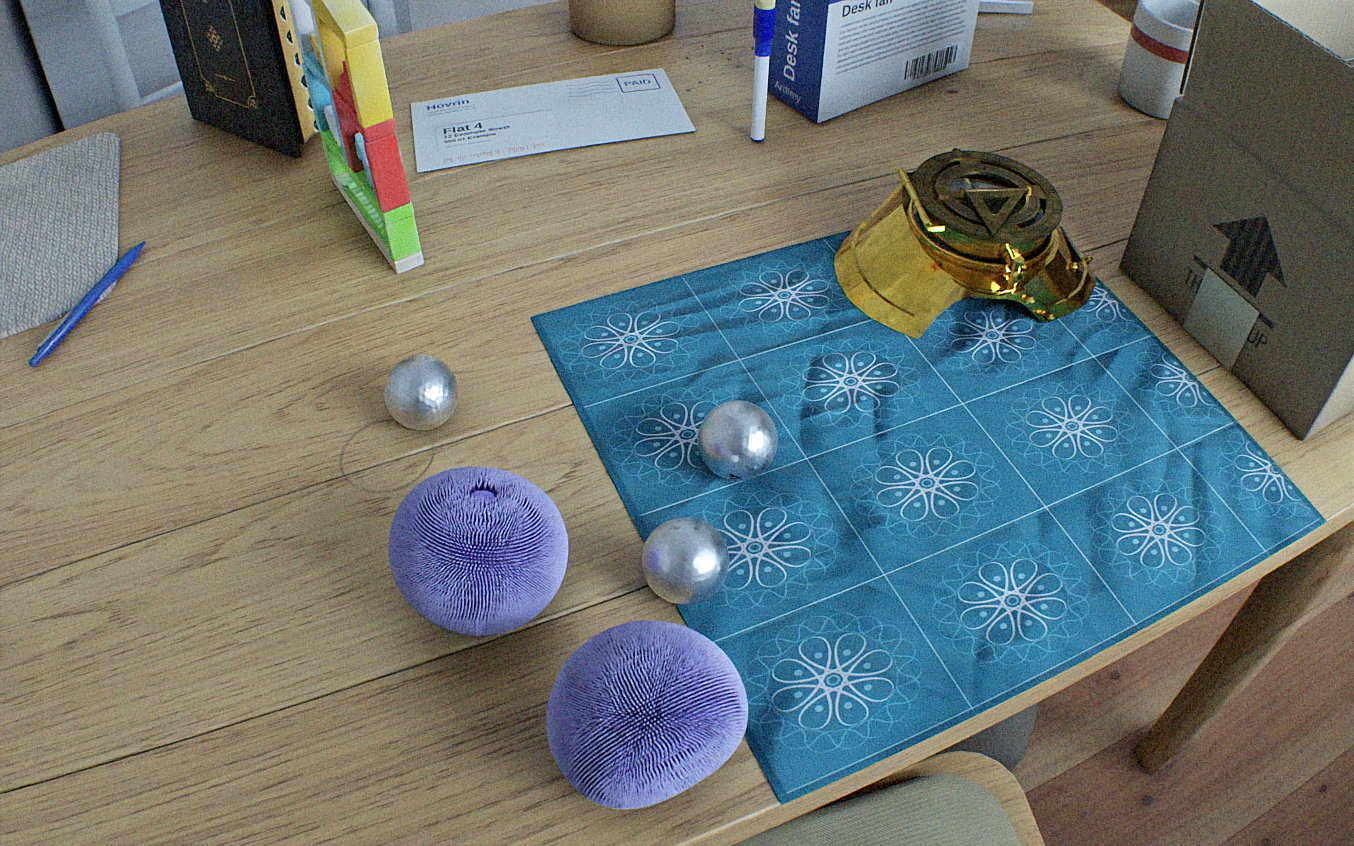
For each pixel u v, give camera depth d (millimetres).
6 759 436
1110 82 885
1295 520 540
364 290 672
